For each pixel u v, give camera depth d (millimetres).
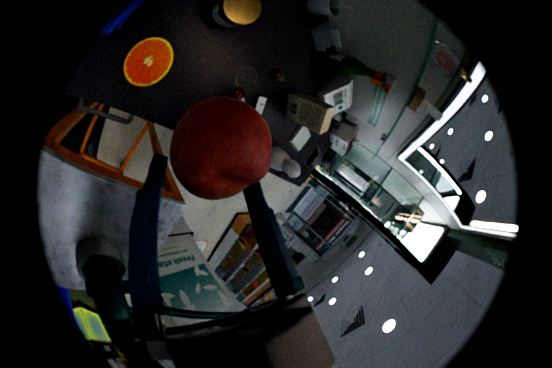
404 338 561
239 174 84
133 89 94
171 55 99
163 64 101
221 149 69
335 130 695
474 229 214
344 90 386
